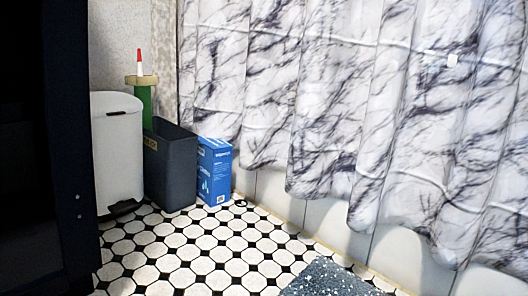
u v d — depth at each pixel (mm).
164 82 1052
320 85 659
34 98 667
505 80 438
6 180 591
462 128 518
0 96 692
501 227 526
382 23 542
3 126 564
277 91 832
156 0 973
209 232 809
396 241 683
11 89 712
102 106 713
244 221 880
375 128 567
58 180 402
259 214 926
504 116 452
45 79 361
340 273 702
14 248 460
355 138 716
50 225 539
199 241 767
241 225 859
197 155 951
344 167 742
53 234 517
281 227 875
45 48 352
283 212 908
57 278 426
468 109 500
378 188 595
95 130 707
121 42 943
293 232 859
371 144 575
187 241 761
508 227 518
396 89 546
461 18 534
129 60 980
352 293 643
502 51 433
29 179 633
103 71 918
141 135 834
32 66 646
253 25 763
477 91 476
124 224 787
